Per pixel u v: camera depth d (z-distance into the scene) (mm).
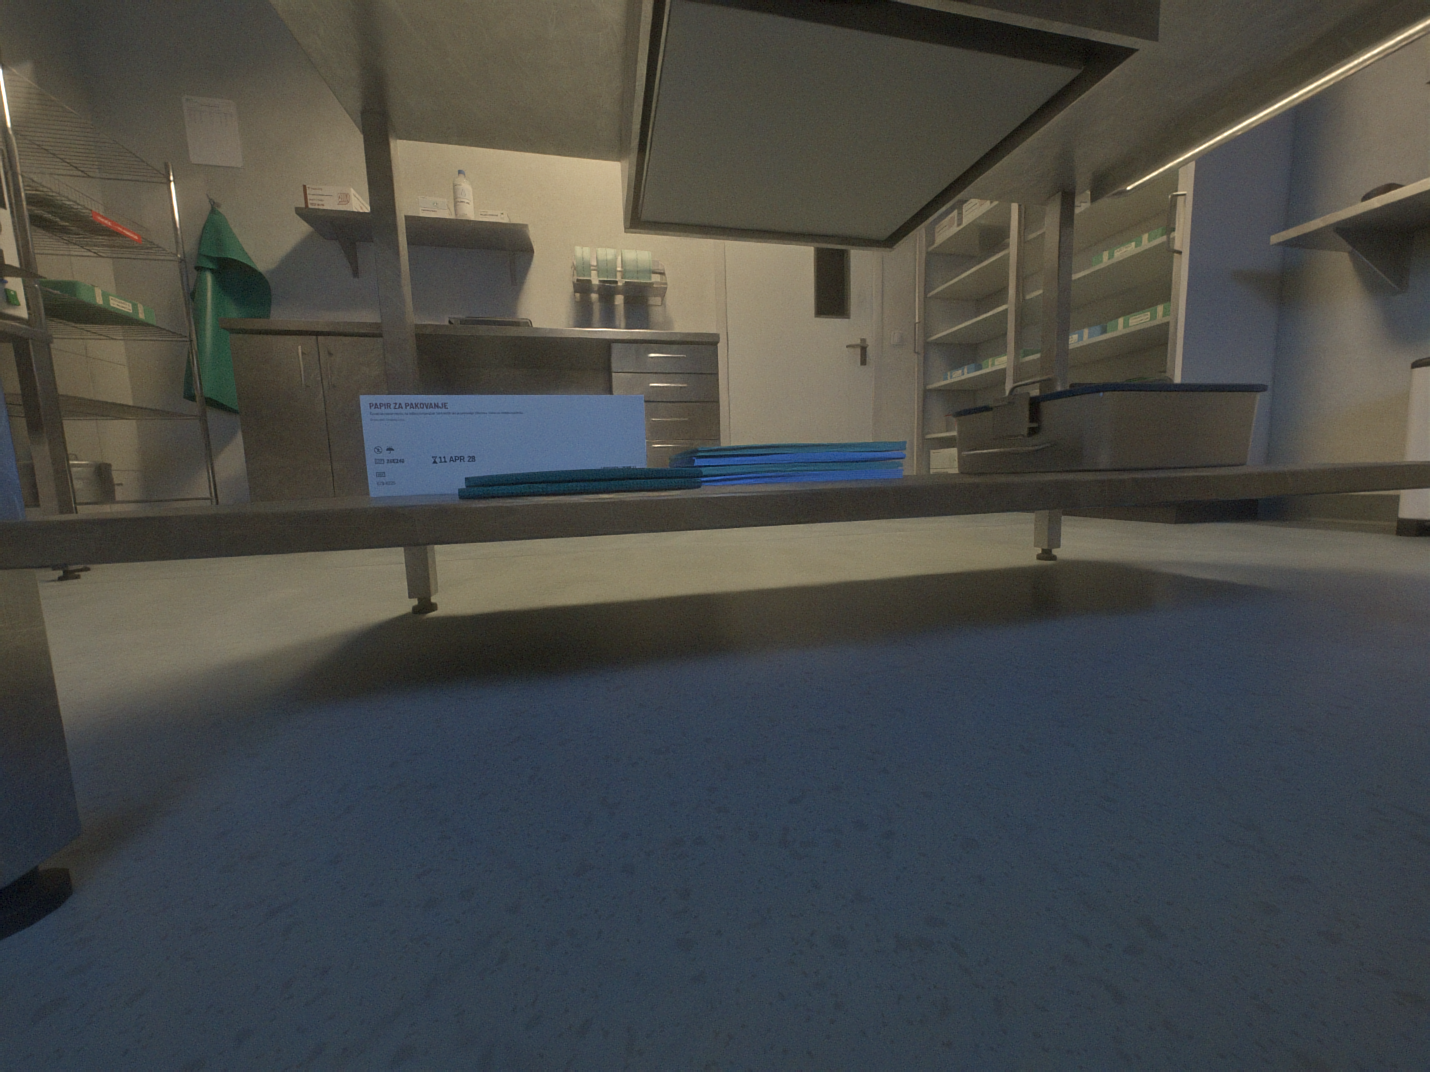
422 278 2447
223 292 2231
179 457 2298
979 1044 190
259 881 282
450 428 564
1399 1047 185
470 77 714
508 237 2377
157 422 2268
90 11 2084
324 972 227
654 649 642
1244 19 662
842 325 2955
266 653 677
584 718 462
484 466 575
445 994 216
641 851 295
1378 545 1203
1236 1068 180
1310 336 1667
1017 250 2284
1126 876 265
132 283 2200
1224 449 660
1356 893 251
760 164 762
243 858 300
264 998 217
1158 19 546
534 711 479
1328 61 710
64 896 272
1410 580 862
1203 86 778
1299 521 1697
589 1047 194
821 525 2082
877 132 699
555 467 591
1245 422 662
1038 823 307
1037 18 515
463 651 659
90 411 1755
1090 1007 202
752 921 246
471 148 2440
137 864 298
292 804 350
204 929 252
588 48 672
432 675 579
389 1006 212
